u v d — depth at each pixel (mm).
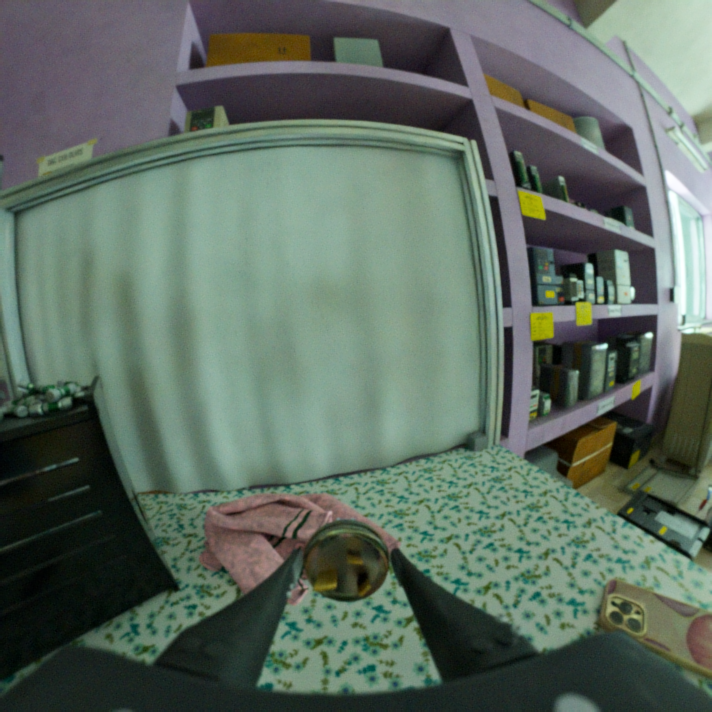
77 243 376
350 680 157
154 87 429
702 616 100
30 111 328
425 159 525
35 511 139
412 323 580
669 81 934
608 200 1233
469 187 533
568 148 826
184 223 433
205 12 429
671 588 143
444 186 551
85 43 326
